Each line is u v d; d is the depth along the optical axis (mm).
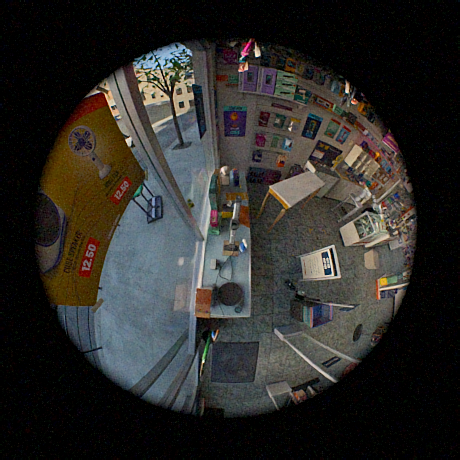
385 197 1632
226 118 1383
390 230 818
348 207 2314
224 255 1257
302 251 1773
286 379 617
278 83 630
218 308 980
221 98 1056
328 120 938
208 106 953
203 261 1208
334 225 2014
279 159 1907
